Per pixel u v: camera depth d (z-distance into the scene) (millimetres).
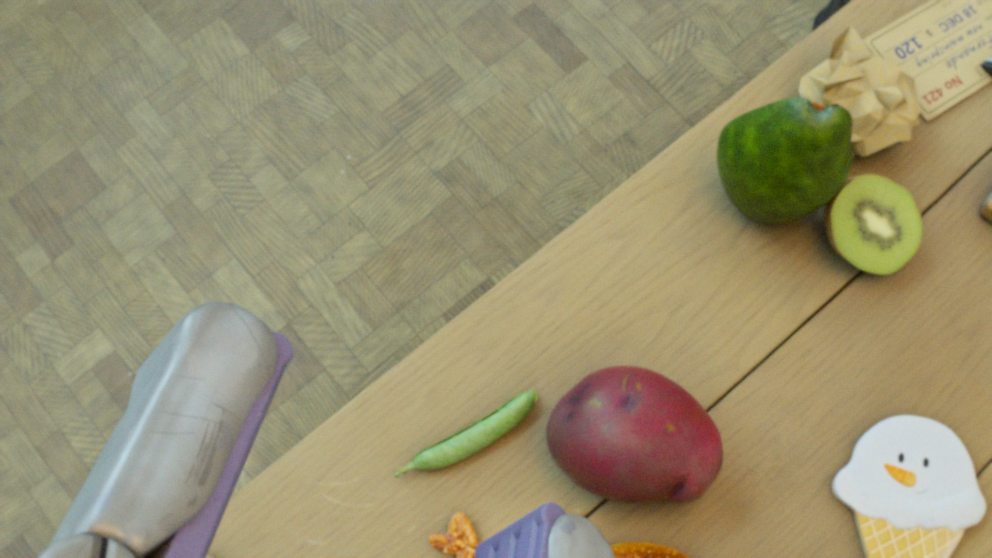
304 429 1372
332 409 1381
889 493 602
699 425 563
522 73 1530
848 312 645
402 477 610
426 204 1467
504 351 633
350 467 611
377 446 615
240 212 1458
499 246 1452
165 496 109
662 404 559
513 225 1461
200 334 122
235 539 597
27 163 1473
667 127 1510
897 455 609
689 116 1516
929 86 690
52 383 1381
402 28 1548
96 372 1387
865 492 602
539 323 638
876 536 596
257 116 1501
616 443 548
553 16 1559
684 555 583
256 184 1471
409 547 598
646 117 1514
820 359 636
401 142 1494
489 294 643
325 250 1445
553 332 637
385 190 1472
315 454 612
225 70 1522
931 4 710
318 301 1423
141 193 1463
